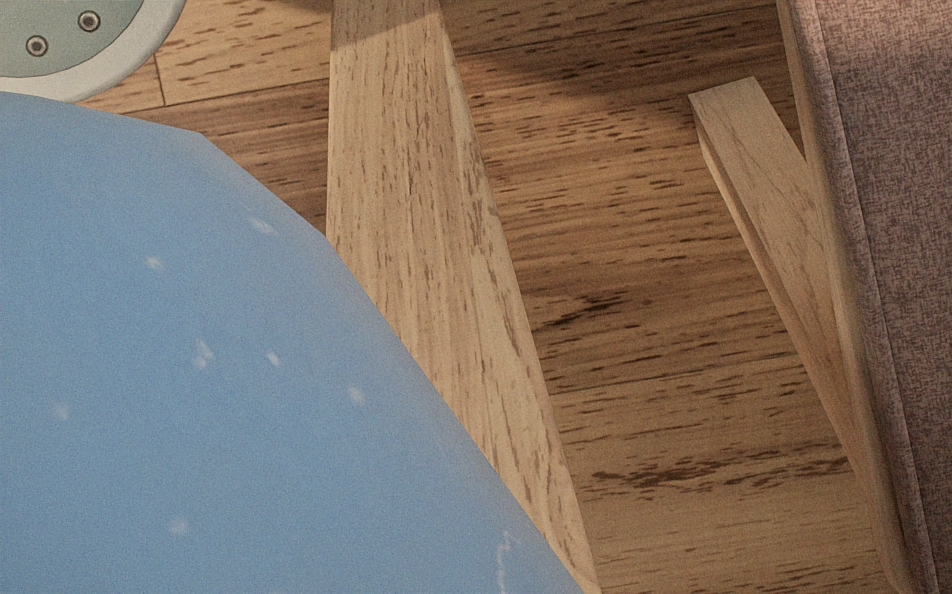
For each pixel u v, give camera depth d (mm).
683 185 1137
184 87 1115
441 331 643
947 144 646
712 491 1210
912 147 647
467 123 795
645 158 1131
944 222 656
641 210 1143
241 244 50
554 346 1174
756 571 1231
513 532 52
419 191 744
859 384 707
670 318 1168
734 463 1203
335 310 51
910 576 734
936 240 659
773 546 1225
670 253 1153
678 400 1187
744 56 1109
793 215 956
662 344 1174
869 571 1232
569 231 1148
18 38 838
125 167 50
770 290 966
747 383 1184
